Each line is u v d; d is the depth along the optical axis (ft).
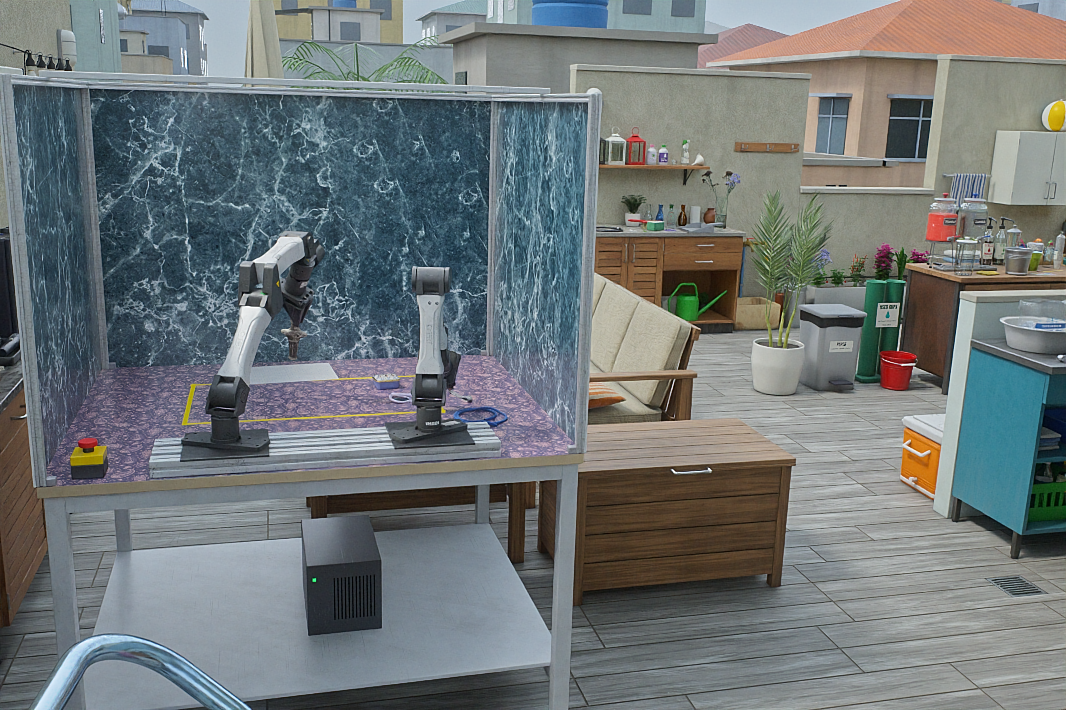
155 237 10.381
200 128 10.247
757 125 26.599
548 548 12.572
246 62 20.593
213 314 10.711
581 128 8.147
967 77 27.763
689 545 11.795
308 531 9.856
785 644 10.897
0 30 16.256
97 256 10.234
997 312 13.852
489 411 9.427
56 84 8.248
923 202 28.347
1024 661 10.698
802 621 11.402
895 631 11.243
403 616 9.686
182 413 9.118
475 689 9.892
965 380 13.991
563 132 8.624
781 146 26.848
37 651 10.325
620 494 11.416
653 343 15.036
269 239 10.678
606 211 26.145
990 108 28.163
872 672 10.412
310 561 9.217
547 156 9.121
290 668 8.744
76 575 11.976
